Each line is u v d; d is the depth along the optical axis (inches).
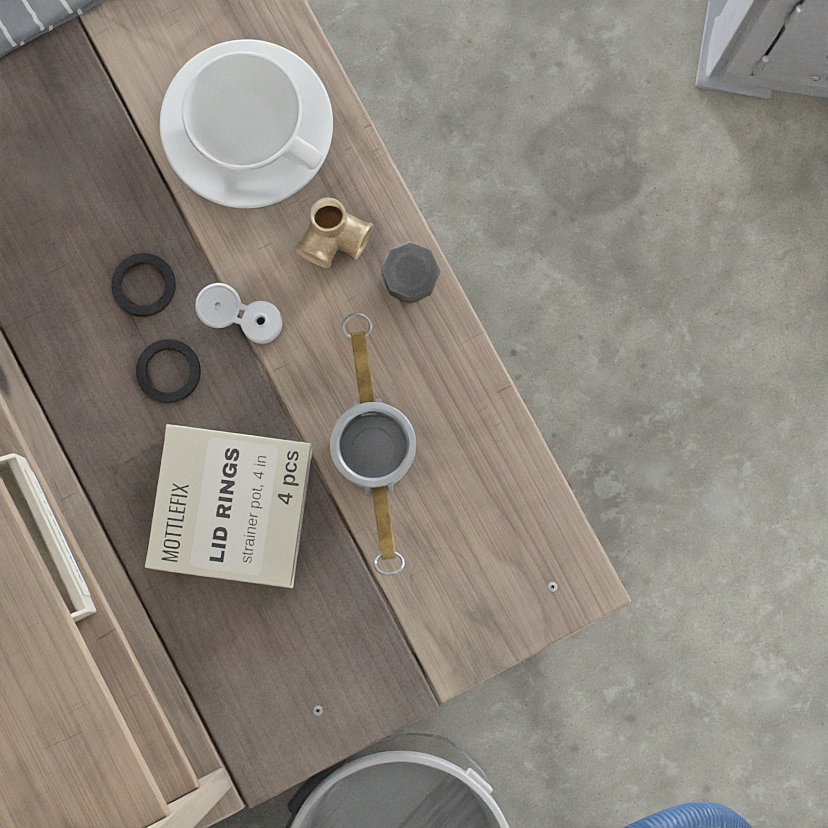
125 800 49.38
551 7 102.98
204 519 64.67
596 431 100.53
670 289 101.33
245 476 64.82
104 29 67.73
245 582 65.64
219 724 65.13
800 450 100.40
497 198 101.88
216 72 65.58
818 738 98.81
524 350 101.00
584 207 101.81
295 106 65.37
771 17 89.88
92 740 49.54
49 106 67.44
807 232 101.63
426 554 65.73
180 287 66.74
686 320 101.15
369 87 102.54
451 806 98.02
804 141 102.16
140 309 66.42
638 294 101.30
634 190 101.90
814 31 90.89
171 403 66.31
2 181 67.16
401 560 62.53
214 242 66.91
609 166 102.04
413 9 102.99
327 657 65.36
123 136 67.32
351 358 66.46
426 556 65.72
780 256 101.50
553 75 102.58
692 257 101.51
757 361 100.91
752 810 98.43
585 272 101.44
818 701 99.01
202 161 66.81
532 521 65.84
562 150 102.14
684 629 99.42
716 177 101.96
